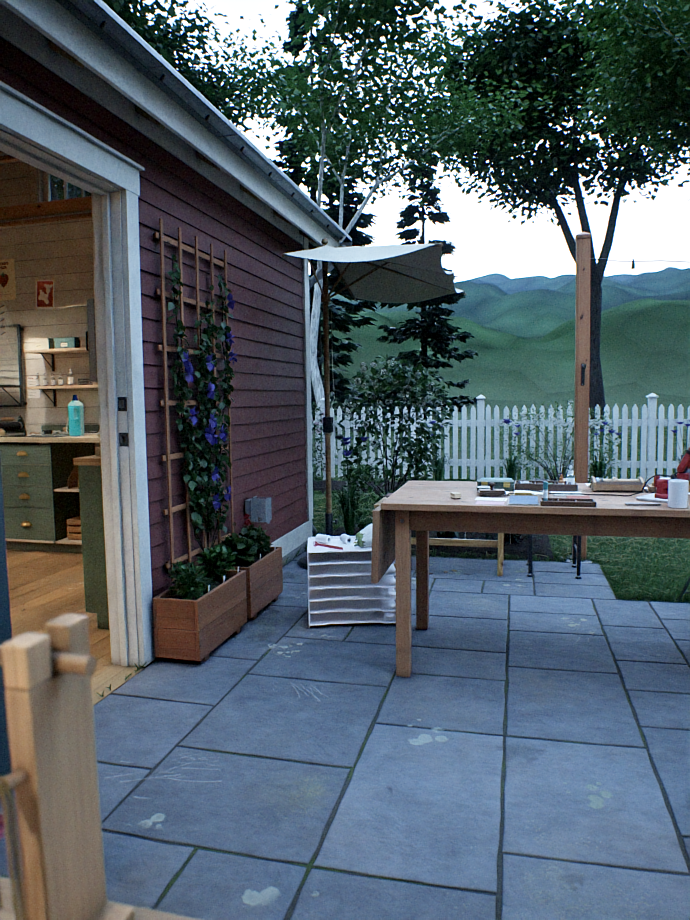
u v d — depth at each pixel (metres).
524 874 1.601
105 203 2.743
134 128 2.829
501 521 2.647
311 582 3.499
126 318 2.789
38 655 0.391
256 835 1.770
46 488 5.116
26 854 0.395
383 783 2.010
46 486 5.116
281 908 1.503
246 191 3.900
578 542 4.224
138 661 2.915
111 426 2.825
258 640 3.244
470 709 2.488
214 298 3.624
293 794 1.958
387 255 3.702
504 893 1.539
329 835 1.766
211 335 3.486
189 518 3.288
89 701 0.439
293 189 4.092
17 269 5.679
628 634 3.236
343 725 2.380
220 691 2.674
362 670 2.869
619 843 1.703
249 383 4.110
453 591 4.027
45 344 5.449
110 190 2.729
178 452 3.255
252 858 1.683
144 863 1.656
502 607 3.699
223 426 3.620
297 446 5.048
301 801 1.923
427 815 1.847
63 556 5.053
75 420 5.120
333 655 3.043
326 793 1.962
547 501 2.559
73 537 5.174
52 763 0.402
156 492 3.044
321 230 4.837
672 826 1.764
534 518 2.615
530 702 2.535
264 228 4.321
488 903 1.508
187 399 3.241
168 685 2.732
